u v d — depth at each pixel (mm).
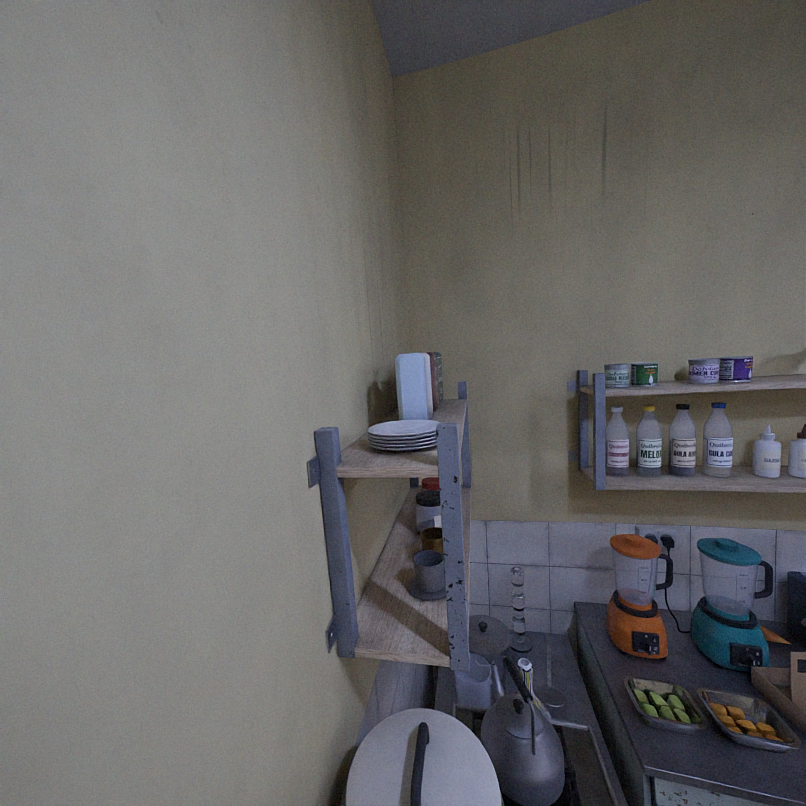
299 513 532
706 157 1253
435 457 602
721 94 1225
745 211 1251
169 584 306
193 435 339
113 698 260
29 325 220
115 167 278
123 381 274
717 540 1233
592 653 1358
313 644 555
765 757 984
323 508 604
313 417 593
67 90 251
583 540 1515
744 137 1227
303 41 625
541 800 847
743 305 1287
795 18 1172
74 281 245
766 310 1276
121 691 265
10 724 208
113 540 262
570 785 927
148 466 291
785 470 1280
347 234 802
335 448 592
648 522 1451
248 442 421
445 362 1533
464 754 557
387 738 586
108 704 257
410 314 1536
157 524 297
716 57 1217
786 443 1319
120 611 265
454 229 1451
